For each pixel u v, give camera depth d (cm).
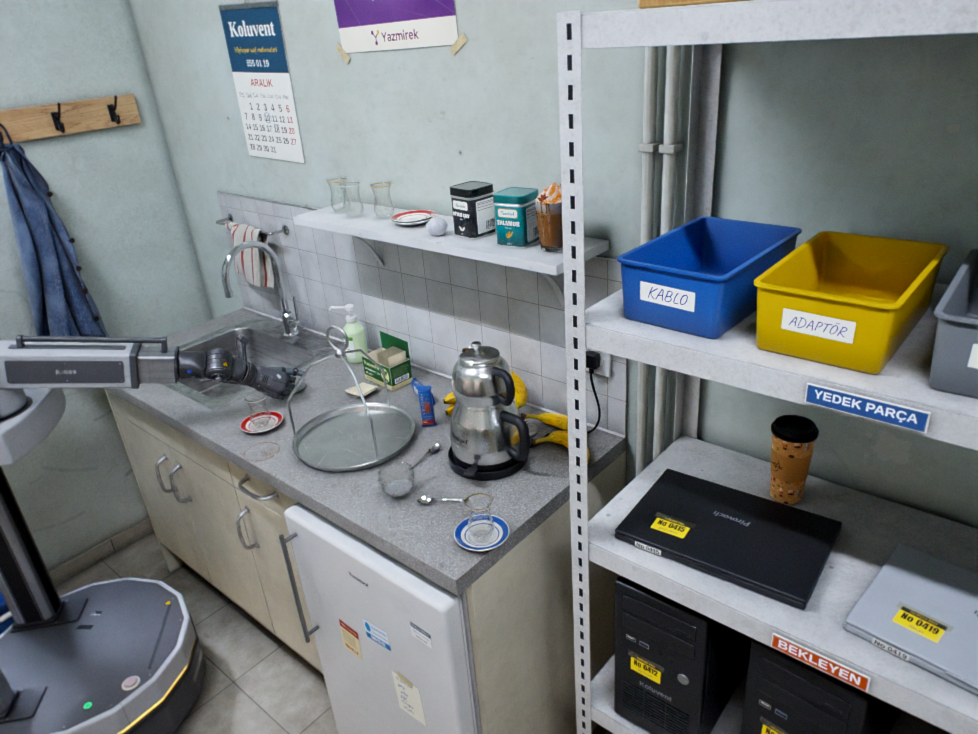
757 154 130.6
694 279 101.9
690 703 133.5
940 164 112.9
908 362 93.9
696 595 119.9
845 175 122.4
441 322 205.3
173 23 237.8
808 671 113.1
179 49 241.4
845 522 132.4
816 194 126.6
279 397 201.3
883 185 119.2
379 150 196.0
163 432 223.7
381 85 186.1
